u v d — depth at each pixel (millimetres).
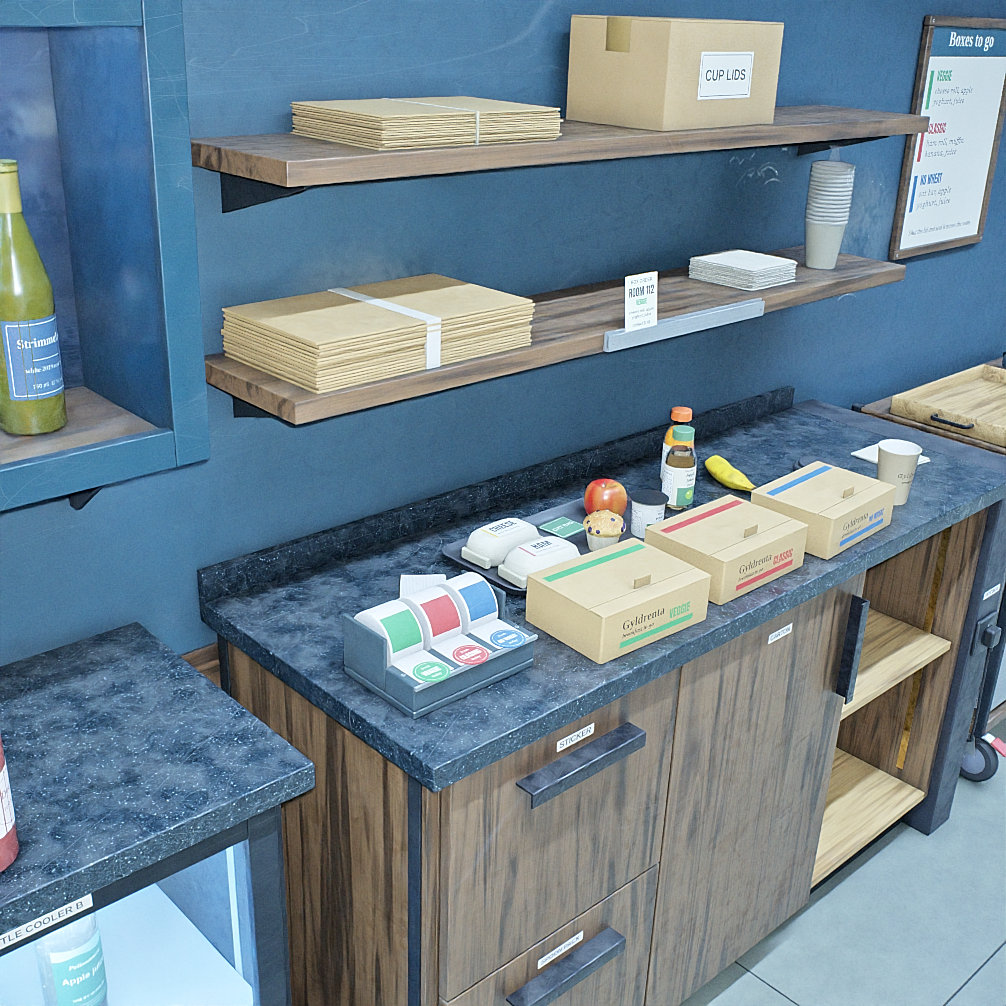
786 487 2057
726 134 1873
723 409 2520
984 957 2373
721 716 1873
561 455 2230
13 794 1328
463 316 1636
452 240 1885
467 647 1563
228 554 1779
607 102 1857
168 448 1317
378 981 1697
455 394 1994
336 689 1553
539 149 1612
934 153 2799
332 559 1901
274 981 1504
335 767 1631
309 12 1588
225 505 1747
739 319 2033
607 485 2078
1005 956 2377
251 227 1632
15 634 1580
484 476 2105
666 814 1854
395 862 1574
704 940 2087
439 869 1537
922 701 2620
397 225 1801
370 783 1570
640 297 1851
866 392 2951
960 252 3062
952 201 2930
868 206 2690
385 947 1655
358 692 1549
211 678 1826
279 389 1513
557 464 2205
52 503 1558
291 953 1897
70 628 1634
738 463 2366
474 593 1613
